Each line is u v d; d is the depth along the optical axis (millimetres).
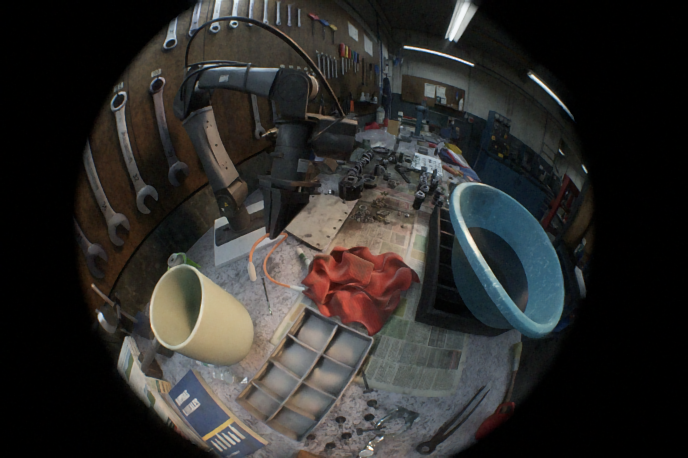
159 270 278
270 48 317
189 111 174
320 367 200
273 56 354
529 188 1393
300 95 175
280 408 124
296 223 425
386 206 508
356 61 822
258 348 220
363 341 233
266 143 554
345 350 222
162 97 133
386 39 1323
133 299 162
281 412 125
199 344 106
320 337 241
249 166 541
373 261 339
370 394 160
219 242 379
